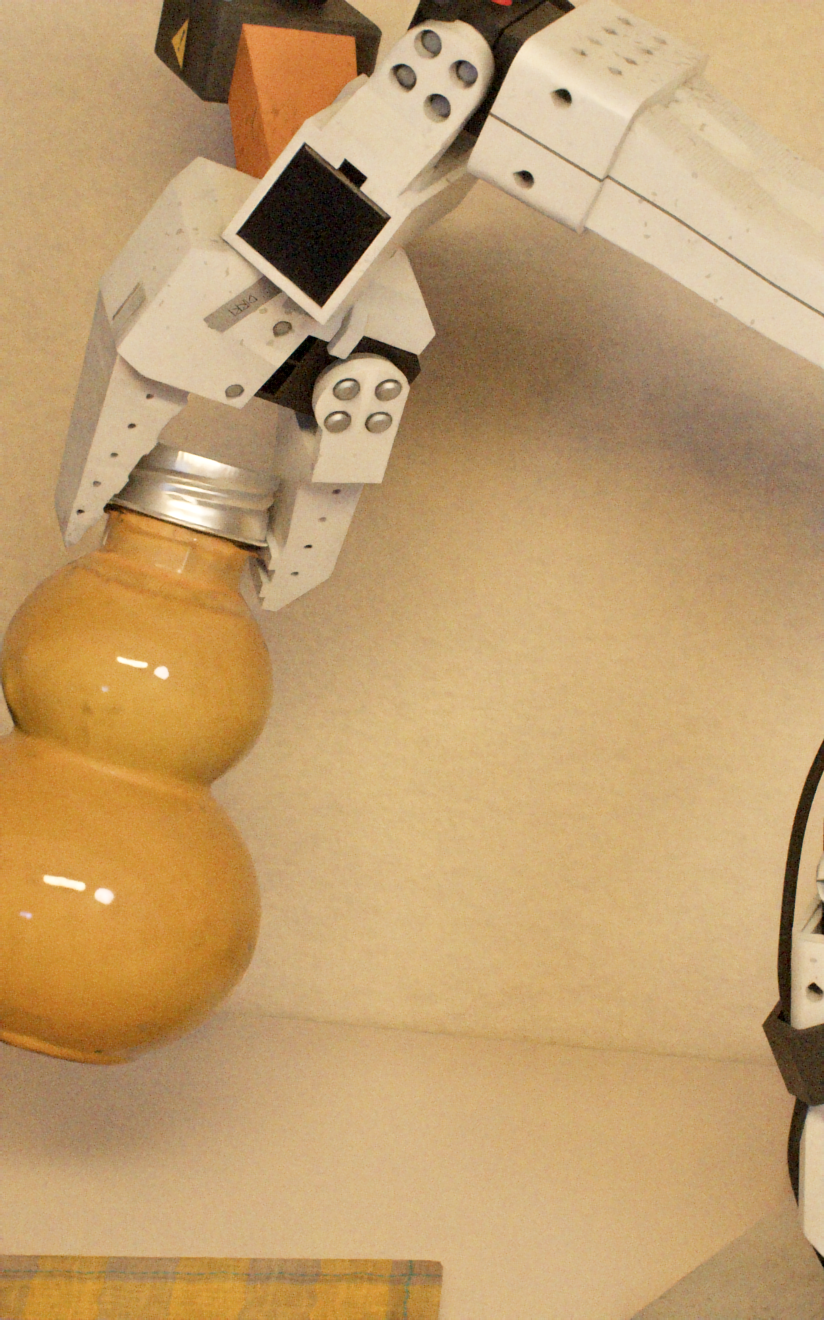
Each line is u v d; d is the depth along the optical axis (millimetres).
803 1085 872
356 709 1066
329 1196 1011
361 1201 1008
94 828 891
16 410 1058
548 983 1083
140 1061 1083
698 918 1064
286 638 1064
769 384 1001
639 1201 1005
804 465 1007
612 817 1059
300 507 919
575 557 1033
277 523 936
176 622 901
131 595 902
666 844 1058
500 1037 1094
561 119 815
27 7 1013
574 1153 1029
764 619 1026
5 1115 1055
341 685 1065
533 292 1008
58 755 906
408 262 892
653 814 1056
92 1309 957
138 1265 976
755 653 1031
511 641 1047
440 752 1065
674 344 1004
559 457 1024
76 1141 1041
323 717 1070
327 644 1061
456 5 821
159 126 1017
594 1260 978
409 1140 1038
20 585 1078
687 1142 1033
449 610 1048
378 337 883
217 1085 1069
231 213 860
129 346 867
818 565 1017
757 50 969
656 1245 984
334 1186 1016
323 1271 972
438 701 1059
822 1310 927
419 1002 1096
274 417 1040
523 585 1040
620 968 1076
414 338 886
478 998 1091
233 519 910
